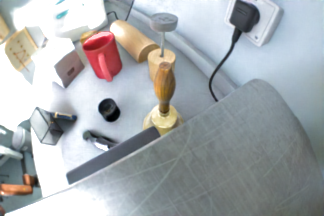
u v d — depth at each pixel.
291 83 0.150
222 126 0.087
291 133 0.083
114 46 0.265
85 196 0.066
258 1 0.101
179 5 0.285
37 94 0.313
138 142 0.131
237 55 0.237
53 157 0.233
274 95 0.100
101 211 0.063
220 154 0.079
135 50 0.325
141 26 0.445
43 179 0.206
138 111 0.283
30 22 0.428
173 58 0.268
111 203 0.066
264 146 0.080
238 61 0.243
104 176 0.073
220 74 0.280
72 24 0.348
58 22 0.302
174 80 0.140
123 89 0.309
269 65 0.178
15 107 0.772
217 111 0.092
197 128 0.087
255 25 0.133
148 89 0.308
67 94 0.307
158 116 0.213
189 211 0.064
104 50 0.247
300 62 0.116
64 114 0.260
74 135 0.258
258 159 0.076
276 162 0.073
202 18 0.255
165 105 0.181
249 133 0.085
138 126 0.269
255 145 0.080
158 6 0.360
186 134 0.085
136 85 0.313
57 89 0.317
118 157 0.124
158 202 0.067
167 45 0.383
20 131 0.853
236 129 0.086
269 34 0.132
